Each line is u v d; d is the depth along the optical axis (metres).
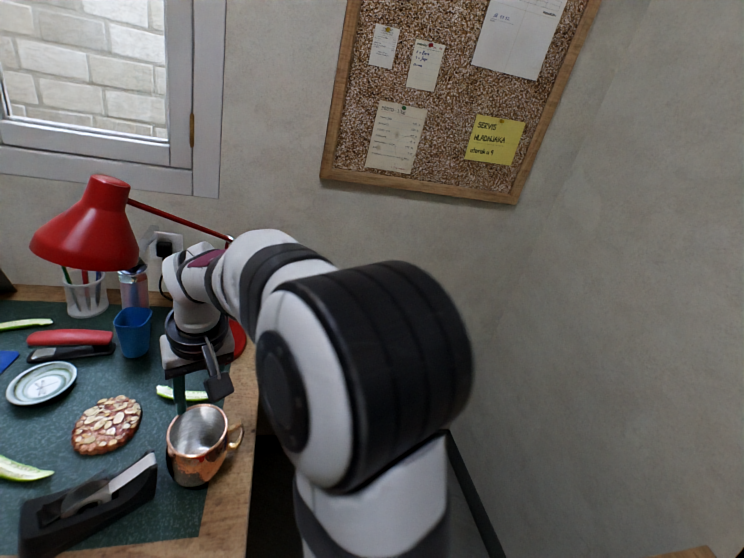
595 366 0.890
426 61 0.817
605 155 0.922
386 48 0.791
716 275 0.676
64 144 0.790
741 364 0.630
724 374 0.651
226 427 0.558
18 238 0.858
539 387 1.055
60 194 0.828
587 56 0.887
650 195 0.804
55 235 0.474
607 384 0.856
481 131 0.915
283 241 0.194
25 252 0.875
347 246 1.018
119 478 0.512
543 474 1.012
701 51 0.740
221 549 0.500
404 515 0.110
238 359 0.812
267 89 0.801
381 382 0.098
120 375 0.717
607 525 0.828
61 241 0.472
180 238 0.912
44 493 0.522
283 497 1.228
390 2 0.753
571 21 0.832
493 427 1.235
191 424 0.603
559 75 0.879
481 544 1.216
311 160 0.890
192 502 0.543
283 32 0.756
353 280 0.122
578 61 0.889
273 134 0.847
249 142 0.846
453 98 0.867
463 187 0.977
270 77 0.791
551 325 1.035
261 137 0.845
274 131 0.844
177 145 0.829
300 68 0.792
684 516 0.687
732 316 0.648
